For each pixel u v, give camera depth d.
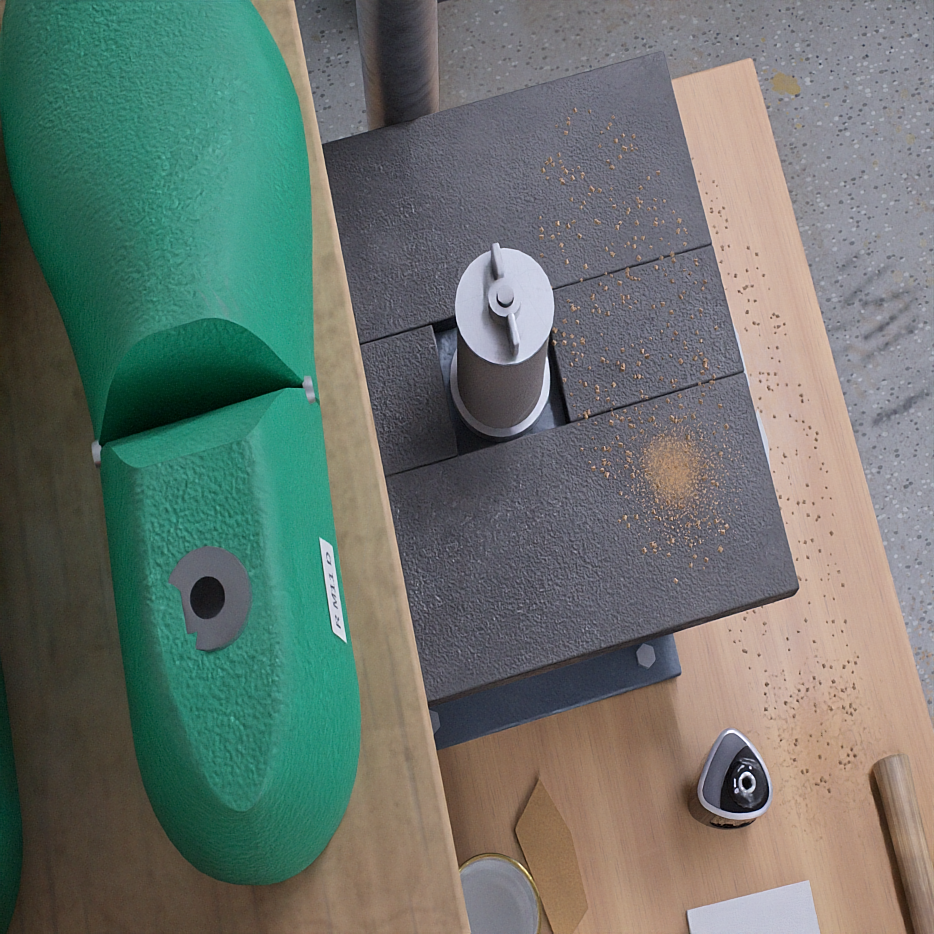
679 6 2.531
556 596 1.135
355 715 0.478
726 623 1.356
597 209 1.211
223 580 0.435
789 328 1.425
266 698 0.431
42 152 0.514
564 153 1.223
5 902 0.474
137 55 0.519
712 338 1.185
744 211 1.453
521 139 1.226
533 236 1.205
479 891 1.292
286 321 0.491
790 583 1.138
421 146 1.224
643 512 1.151
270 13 0.572
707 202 1.455
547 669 1.132
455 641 1.126
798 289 1.434
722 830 1.312
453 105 2.483
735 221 1.451
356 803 0.500
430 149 1.223
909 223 2.438
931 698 2.252
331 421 0.532
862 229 2.435
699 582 1.138
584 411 1.170
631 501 1.153
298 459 0.472
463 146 1.224
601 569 1.140
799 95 2.493
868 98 2.492
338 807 0.471
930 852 1.308
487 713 1.329
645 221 1.209
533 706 1.331
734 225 1.450
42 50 0.529
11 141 0.530
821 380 1.412
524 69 2.501
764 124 1.476
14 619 0.515
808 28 2.523
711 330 1.187
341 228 1.206
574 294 1.194
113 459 0.456
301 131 0.537
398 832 0.498
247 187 0.494
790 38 2.518
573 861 1.298
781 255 1.443
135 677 0.440
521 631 1.128
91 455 0.529
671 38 2.517
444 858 0.496
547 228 1.207
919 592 2.291
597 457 1.161
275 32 0.570
